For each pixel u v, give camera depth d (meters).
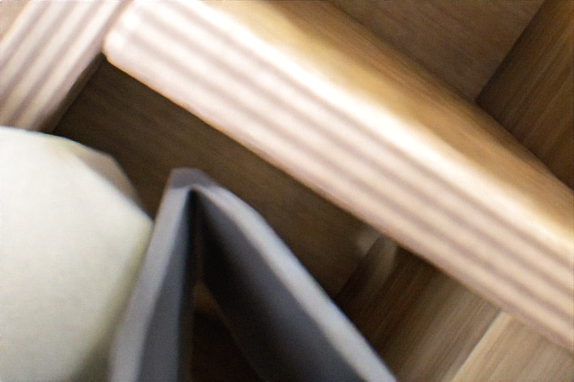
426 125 0.147
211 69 0.113
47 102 0.138
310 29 0.170
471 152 0.154
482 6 0.346
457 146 0.148
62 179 0.109
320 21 0.205
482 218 0.122
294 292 0.102
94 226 0.106
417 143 0.121
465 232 0.122
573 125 0.267
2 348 0.097
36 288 0.100
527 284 0.124
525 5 0.349
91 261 0.105
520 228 0.123
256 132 0.115
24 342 0.098
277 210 0.338
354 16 0.336
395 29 0.340
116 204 0.112
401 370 0.265
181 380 0.113
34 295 0.100
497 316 0.238
